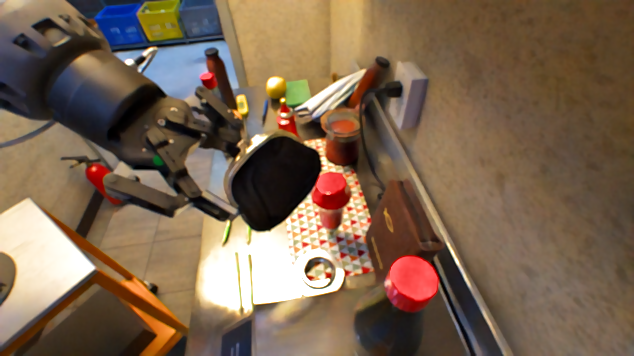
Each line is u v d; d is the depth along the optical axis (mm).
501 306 408
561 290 306
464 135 439
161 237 1538
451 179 495
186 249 1481
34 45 196
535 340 353
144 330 937
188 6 3323
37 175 1331
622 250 242
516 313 380
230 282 534
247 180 263
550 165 298
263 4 1273
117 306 986
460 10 407
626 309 244
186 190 240
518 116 331
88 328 942
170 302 1300
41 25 200
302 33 1392
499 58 347
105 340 915
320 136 806
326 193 441
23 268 644
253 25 1333
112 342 910
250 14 1296
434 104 516
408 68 547
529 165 325
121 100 218
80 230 1529
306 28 1377
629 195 231
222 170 736
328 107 758
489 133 383
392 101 625
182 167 241
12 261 649
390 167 711
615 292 252
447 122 482
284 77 1553
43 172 1364
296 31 1381
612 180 242
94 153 1730
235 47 1389
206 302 511
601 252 259
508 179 360
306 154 288
